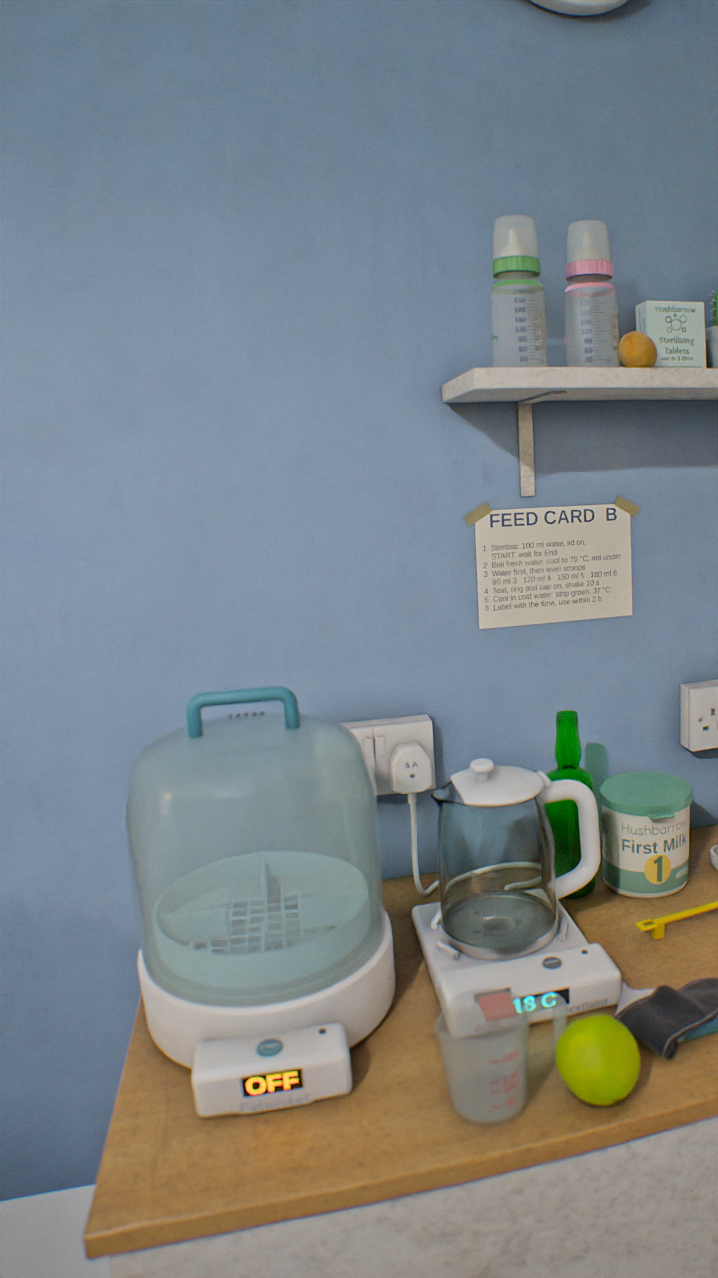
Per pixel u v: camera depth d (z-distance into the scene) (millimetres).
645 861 962
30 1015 949
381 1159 581
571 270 935
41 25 863
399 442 1012
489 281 1023
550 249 1039
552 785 873
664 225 1076
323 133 956
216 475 960
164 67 902
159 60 900
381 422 1004
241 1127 613
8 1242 816
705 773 1160
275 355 966
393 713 1037
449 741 1059
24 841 934
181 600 961
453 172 1000
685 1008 715
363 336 990
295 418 978
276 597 989
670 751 1142
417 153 987
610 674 1108
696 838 1123
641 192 1064
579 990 747
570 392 939
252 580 981
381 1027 744
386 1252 575
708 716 1114
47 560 918
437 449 1024
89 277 904
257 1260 549
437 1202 582
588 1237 620
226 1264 543
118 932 970
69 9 869
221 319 946
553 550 1071
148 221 915
